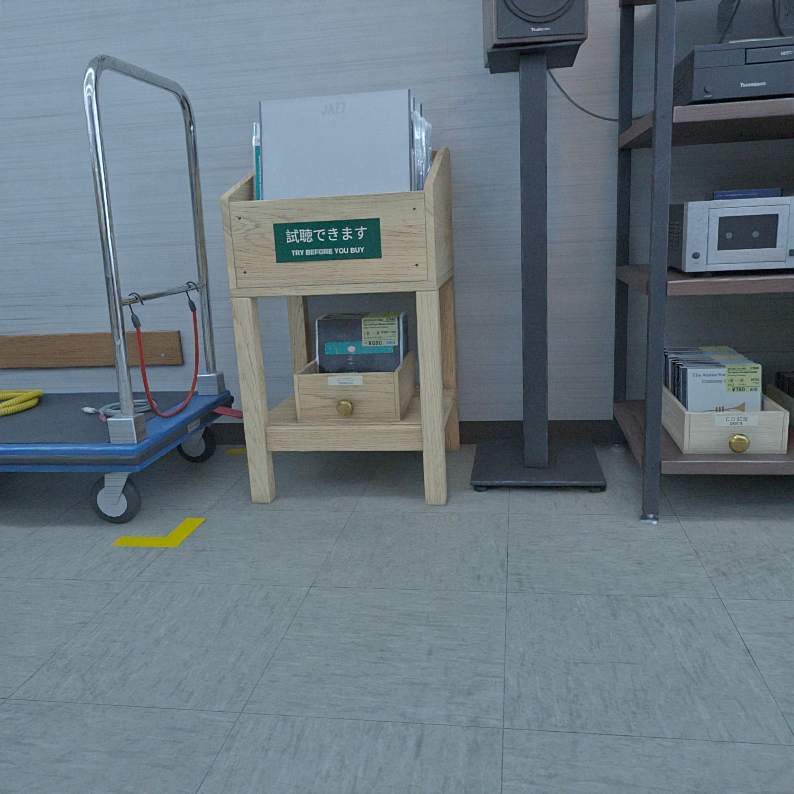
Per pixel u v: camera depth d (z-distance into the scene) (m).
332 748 0.783
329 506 1.462
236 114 1.717
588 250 1.669
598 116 1.577
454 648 0.954
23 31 1.748
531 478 1.485
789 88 1.135
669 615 1.005
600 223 1.651
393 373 1.446
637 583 1.096
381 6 1.612
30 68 1.767
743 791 0.696
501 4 1.290
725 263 1.219
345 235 1.335
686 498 1.407
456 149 1.660
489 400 1.789
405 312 1.654
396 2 1.606
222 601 1.107
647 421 1.258
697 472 1.262
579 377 1.742
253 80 1.693
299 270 1.366
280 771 0.753
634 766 0.735
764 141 1.560
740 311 1.650
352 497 1.504
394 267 1.337
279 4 1.644
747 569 1.121
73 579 1.205
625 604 1.039
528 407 1.514
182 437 1.525
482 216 1.687
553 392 1.760
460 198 1.685
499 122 1.632
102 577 1.207
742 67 1.138
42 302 1.911
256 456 1.472
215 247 1.803
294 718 0.834
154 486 1.633
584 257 1.674
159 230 1.815
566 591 1.084
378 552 1.245
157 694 0.891
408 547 1.258
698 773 0.721
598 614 1.017
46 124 1.794
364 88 1.659
